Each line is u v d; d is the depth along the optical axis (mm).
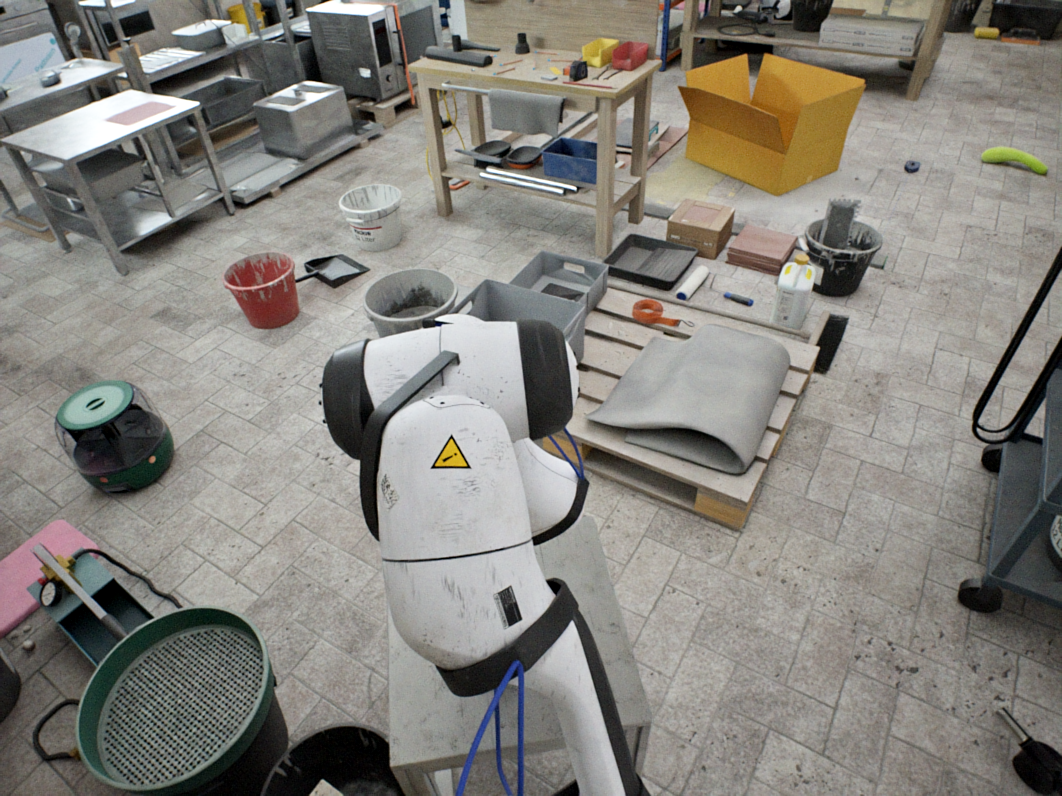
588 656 477
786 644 1708
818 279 2789
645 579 1876
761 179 3539
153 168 3266
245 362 2731
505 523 452
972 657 1645
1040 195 3371
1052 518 1773
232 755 1287
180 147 4596
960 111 4252
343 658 1757
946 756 1482
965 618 1723
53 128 3211
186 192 3665
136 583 1967
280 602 1893
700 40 5719
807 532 1955
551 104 2716
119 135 3065
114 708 1396
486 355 530
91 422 2052
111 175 3110
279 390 2585
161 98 3435
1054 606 1584
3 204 4114
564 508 819
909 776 1458
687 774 1497
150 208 3545
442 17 6747
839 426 2260
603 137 2780
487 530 443
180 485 2249
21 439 2471
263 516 2128
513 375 528
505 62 2994
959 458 2122
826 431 2247
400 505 448
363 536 2047
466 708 1007
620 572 1898
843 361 2505
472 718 996
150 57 4276
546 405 534
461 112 4729
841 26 4388
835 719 1562
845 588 1813
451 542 436
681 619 1780
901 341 2571
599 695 476
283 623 1843
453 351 531
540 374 528
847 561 1875
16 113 4503
